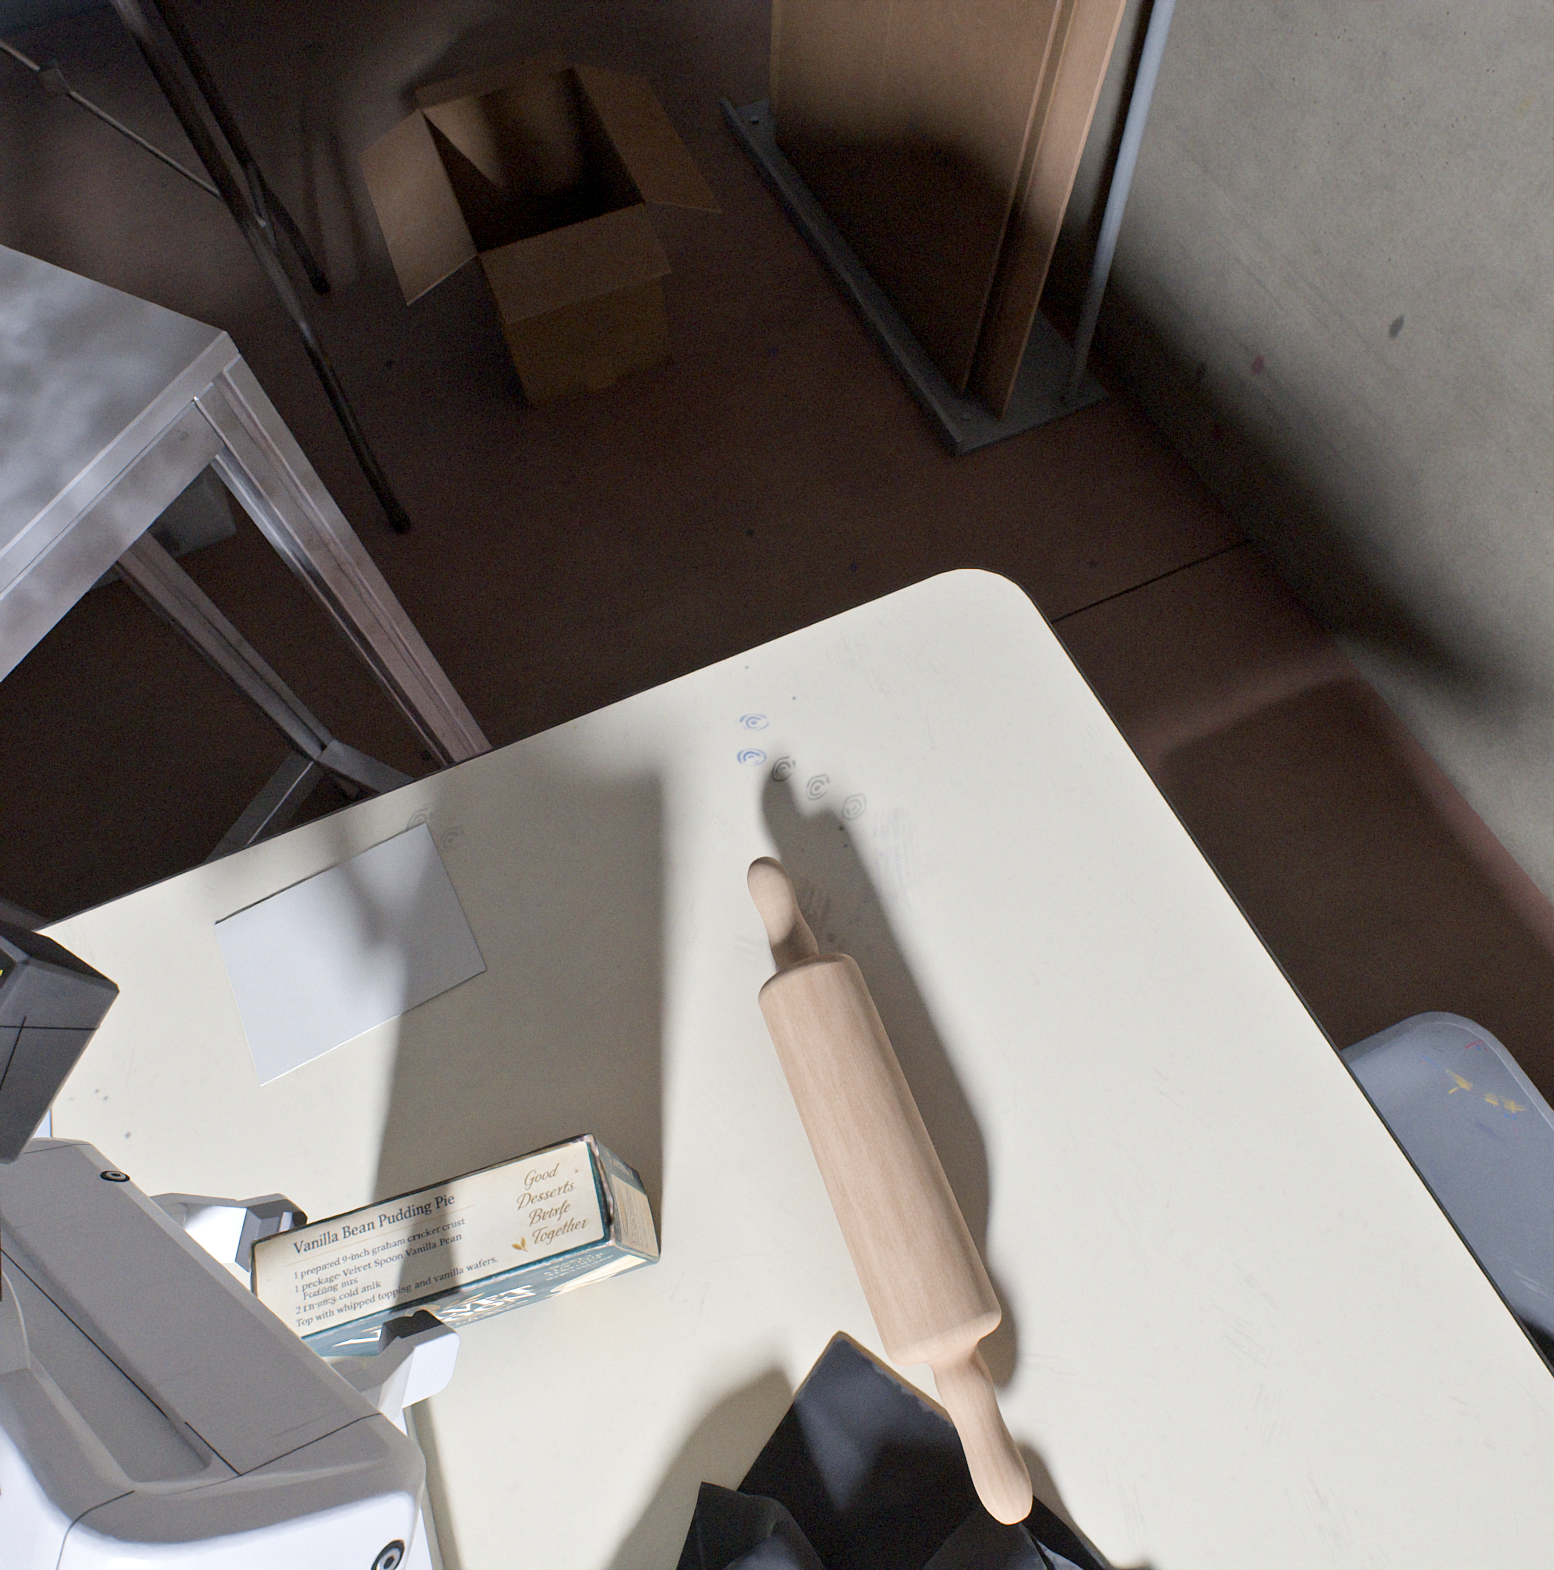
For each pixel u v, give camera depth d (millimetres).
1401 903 1324
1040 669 499
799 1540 341
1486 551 1202
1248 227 1354
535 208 1915
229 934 465
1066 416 1724
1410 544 1303
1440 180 1082
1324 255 1257
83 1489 200
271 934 464
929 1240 354
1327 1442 356
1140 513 1625
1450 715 1348
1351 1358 366
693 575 1631
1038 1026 425
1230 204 1368
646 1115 420
